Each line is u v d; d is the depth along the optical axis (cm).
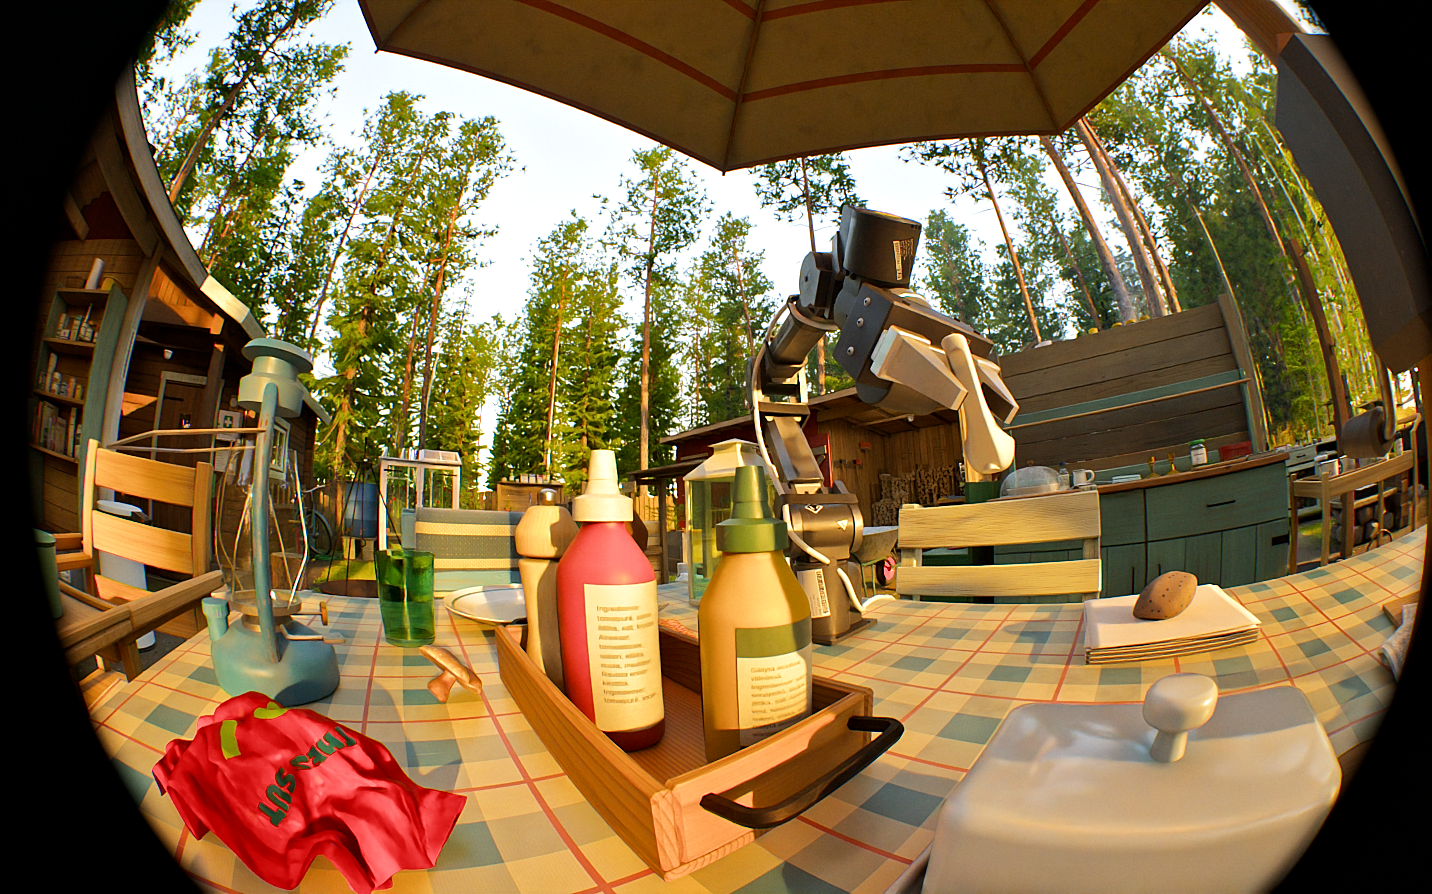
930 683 28.3
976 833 6.7
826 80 104.2
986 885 5.7
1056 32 66.4
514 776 16.2
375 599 47.2
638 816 11.6
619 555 22.9
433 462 556.4
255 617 15.4
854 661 35.9
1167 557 103.8
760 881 10.2
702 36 90.7
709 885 10.0
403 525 79.3
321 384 770.7
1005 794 7.5
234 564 14.2
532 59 82.8
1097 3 48.5
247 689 11.4
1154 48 48.8
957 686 26.7
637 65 94.7
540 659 27.1
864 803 15.0
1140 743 6.9
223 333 174.4
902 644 38.9
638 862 11.2
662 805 11.0
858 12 81.8
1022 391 204.6
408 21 56.4
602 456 25.4
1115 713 9.2
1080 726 9.5
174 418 187.5
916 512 85.9
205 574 24.2
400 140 1368.7
